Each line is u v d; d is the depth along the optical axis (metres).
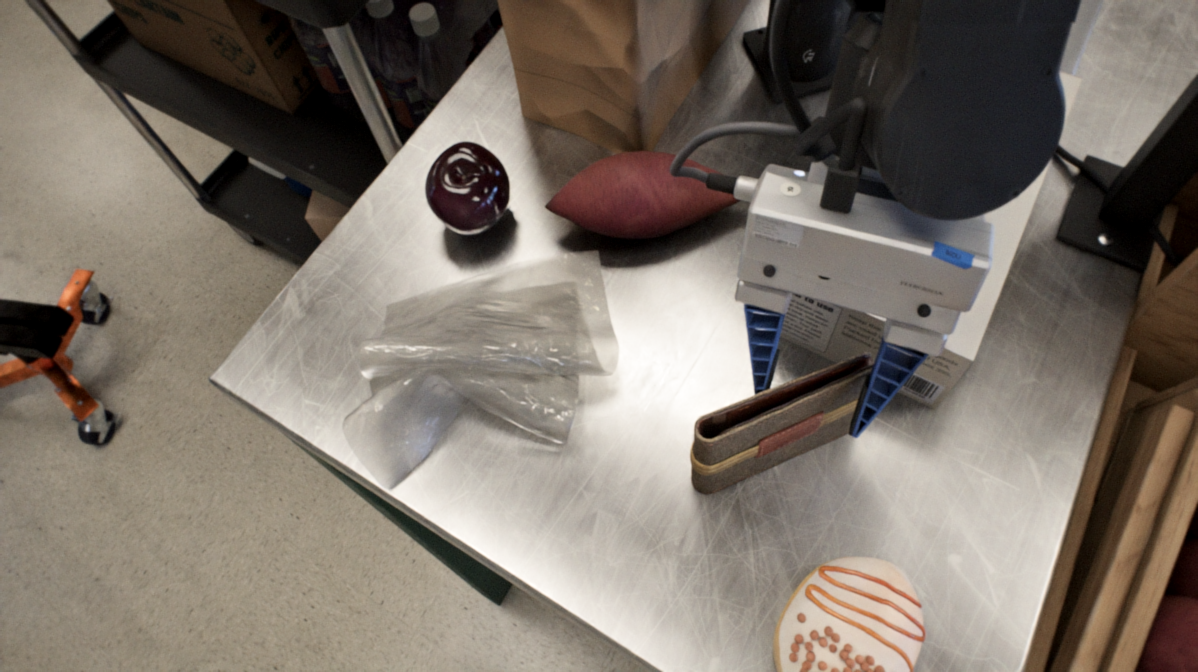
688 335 0.518
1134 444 0.500
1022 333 0.497
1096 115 0.573
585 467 0.481
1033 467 0.457
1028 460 0.459
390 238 0.577
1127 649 0.404
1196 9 0.613
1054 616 0.447
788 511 0.457
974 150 0.244
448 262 0.562
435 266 0.562
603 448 0.486
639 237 0.536
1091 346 0.489
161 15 1.088
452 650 1.239
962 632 0.419
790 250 0.291
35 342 1.294
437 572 1.299
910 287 0.281
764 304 0.381
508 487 0.479
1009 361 0.489
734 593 0.439
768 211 0.283
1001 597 0.425
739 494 0.465
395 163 0.611
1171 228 0.560
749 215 0.288
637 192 0.515
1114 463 0.518
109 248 1.687
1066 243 0.525
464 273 0.557
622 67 0.514
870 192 0.300
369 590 1.295
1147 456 0.439
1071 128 0.569
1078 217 0.528
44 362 1.447
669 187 0.518
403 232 0.579
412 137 0.622
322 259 0.573
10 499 1.430
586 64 0.540
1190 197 0.557
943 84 0.235
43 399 1.524
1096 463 0.486
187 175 1.453
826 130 0.265
